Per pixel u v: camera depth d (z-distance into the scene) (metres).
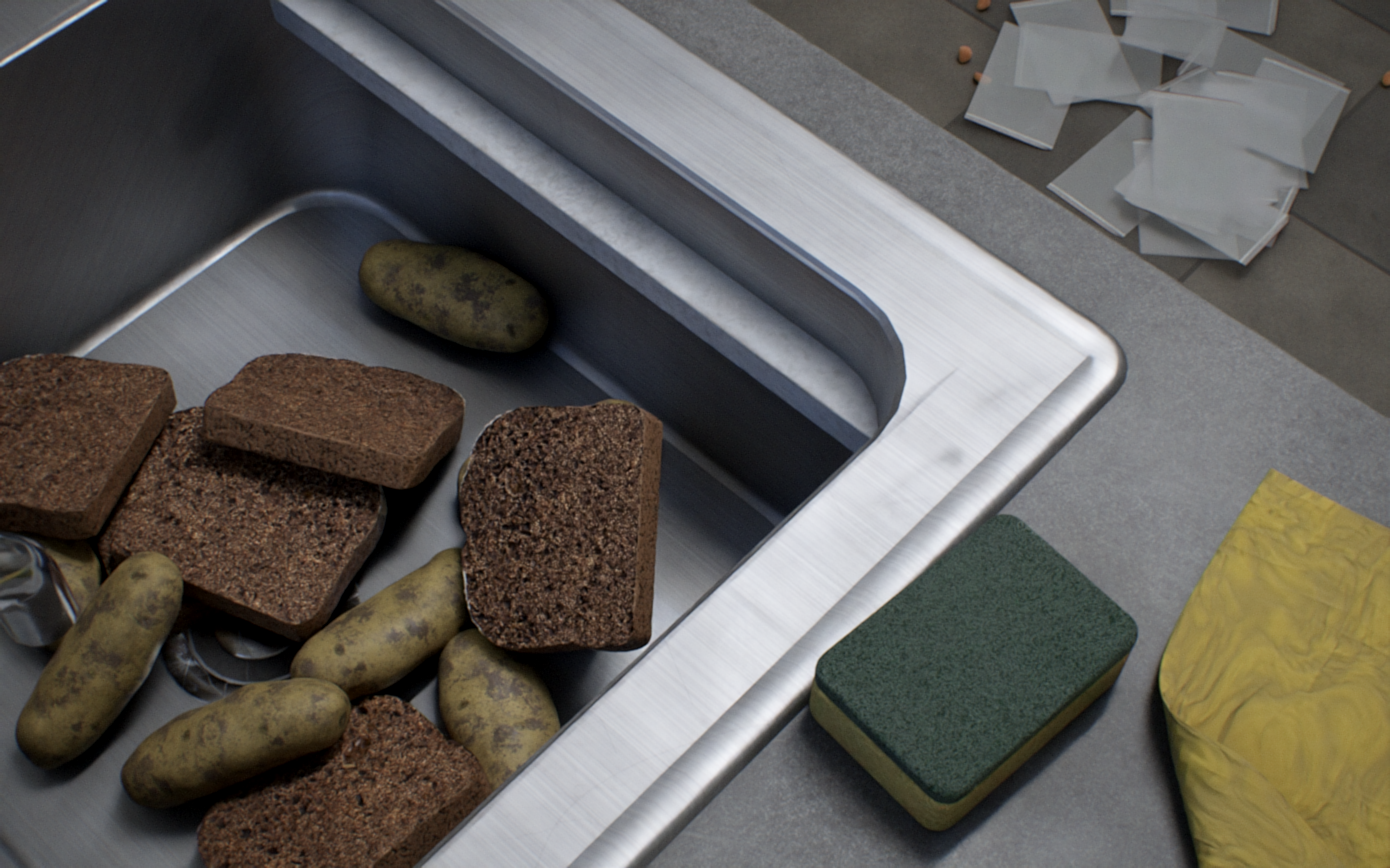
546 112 0.803
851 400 0.747
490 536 0.796
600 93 0.780
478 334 0.892
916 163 0.765
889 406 0.722
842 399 0.747
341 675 0.780
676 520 0.868
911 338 0.713
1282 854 0.587
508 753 0.766
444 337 0.909
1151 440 0.692
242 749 0.751
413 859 0.735
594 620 0.765
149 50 0.843
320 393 0.854
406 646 0.789
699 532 0.864
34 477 0.815
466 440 0.890
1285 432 0.696
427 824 0.734
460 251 0.907
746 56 0.796
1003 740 0.591
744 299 0.774
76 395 0.858
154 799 0.761
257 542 0.819
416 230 0.956
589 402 0.903
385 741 0.773
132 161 0.874
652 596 0.773
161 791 0.758
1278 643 0.646
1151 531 0.671
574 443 0.785
